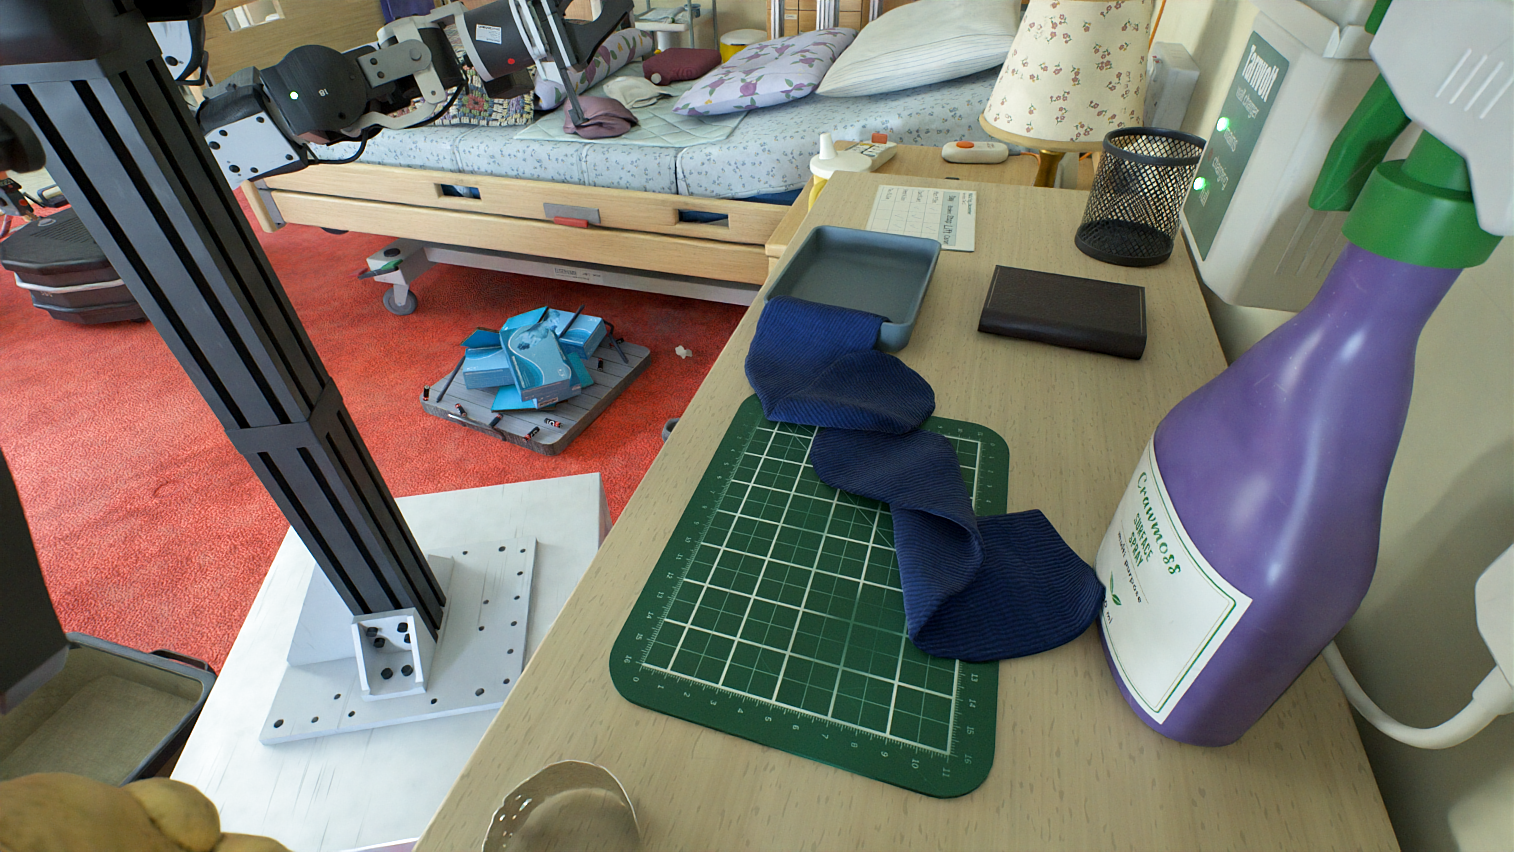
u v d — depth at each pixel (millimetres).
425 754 668
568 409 1760
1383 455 210
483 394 1820
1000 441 436
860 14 3131
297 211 1961
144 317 2241
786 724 299
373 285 2403
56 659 100
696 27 3848
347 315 2248
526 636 761
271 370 512
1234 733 275
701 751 294
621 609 350
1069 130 763
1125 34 720
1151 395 471
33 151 129
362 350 2083
